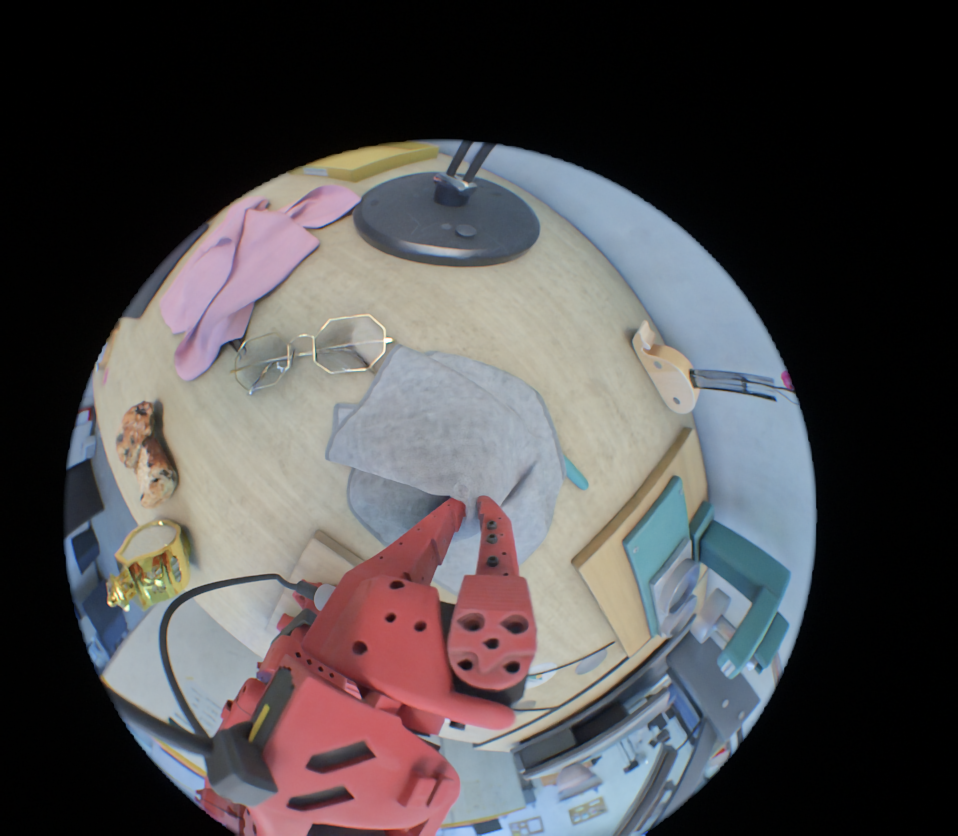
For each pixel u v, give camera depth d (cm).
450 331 15.1
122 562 7.9
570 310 14.5
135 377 9.0
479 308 14.5
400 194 7.1
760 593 8.3
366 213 8.1
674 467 18.9
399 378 15.3
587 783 171.1
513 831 146.6
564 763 30.0
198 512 17.5
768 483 9.0
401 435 14.6
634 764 105.7
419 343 15.3
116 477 12.6
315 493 18.5
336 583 19.6
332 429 16.7
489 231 9.9
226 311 9.6
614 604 24.6
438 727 5.1
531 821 153.8
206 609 21.8
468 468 12.5
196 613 76.4
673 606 23.0
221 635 82.7
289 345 12.6
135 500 15.0
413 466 13.3
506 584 6.3
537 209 8.9
